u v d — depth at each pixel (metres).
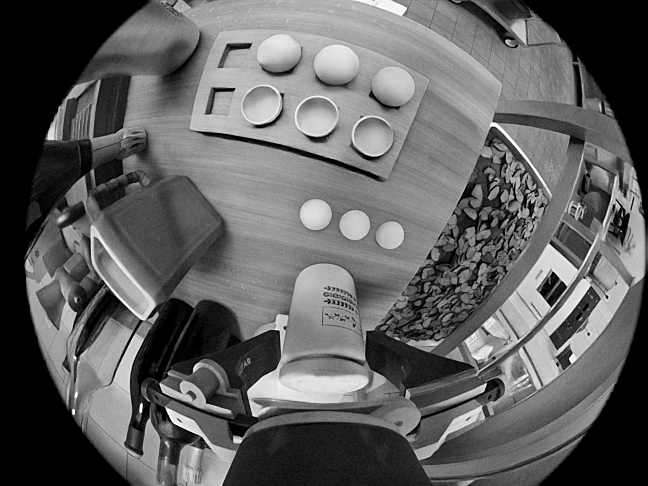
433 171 0.148
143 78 0.059
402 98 0.088
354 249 0.195
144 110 0.085
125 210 0.066
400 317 0.407
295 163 0.144
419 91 0.096
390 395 0.375
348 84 0.096
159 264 0.084
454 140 0.129
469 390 0.051
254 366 0.094
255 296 0.234
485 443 0.097
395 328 0.440
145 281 0.072
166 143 0.115
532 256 0.109
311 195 0.161
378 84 0.084
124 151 0.080
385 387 0.281
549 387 0.126
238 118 0.105
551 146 0.657
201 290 0.229
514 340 0.881
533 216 0.261
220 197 0.156
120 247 0.060
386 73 0.077
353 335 0.136
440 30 0.394
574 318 0.535
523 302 1.145
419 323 0.433
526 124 0.099
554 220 0.085
